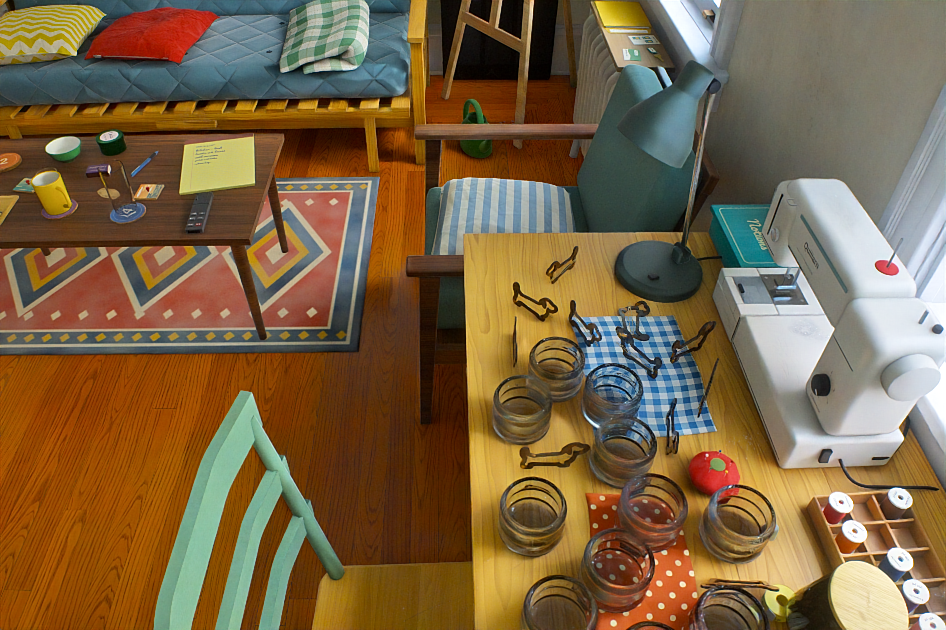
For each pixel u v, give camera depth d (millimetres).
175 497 1822
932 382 852
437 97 3412
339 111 2722
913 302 898
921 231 1066
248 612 1608
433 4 3361
